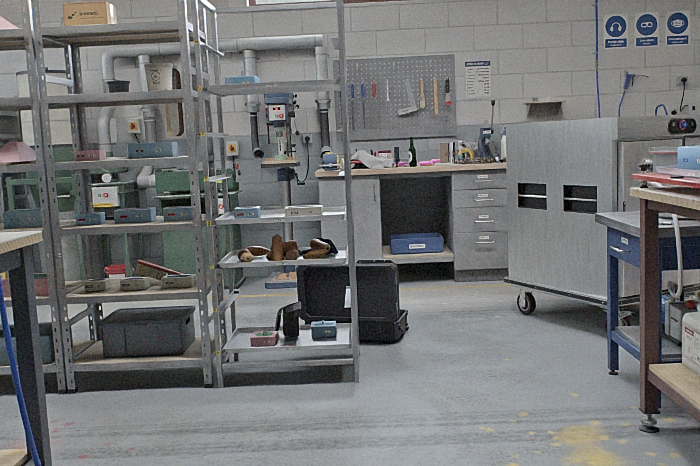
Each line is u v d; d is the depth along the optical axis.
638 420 2.877
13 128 6.295
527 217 4.471
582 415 2.954
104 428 3.056
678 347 3.023
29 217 3.533
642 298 2.724
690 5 6.080
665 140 3.953
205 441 2.871
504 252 5.663
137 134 6.284
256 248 3.712
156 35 3.639
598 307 4.728
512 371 3.540
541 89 6.182
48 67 6.229
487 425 2.898
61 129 5.785
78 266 5.977
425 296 5.296
